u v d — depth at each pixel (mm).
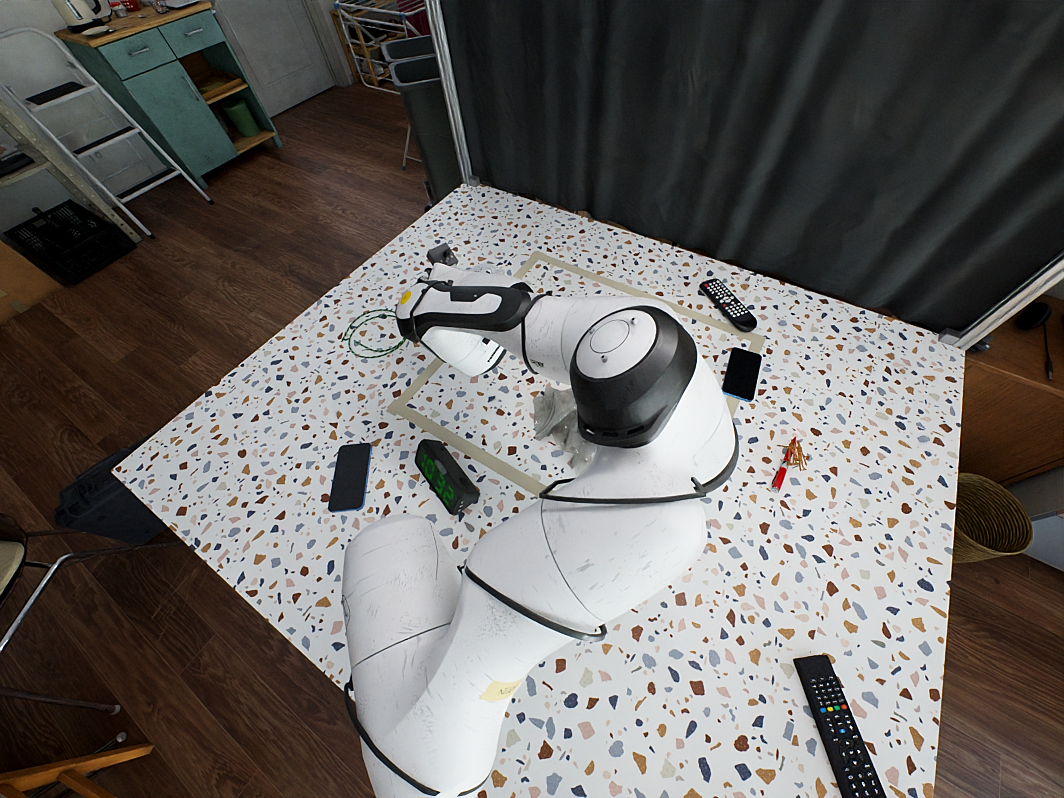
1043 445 1143
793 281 1205
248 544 759
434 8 1007
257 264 2358
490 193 1372
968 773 1073
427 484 812
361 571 366
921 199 819
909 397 883
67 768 950
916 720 585
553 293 1097
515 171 1314
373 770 301
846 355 951
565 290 1102
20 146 2168
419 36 1859
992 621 1263
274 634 1316
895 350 954
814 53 742
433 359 987
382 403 922
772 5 723
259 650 1292
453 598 379
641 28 853
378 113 3396
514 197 1354
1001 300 853
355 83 3769
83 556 1124
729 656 638
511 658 300
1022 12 585
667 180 1063
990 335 1071
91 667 1278
